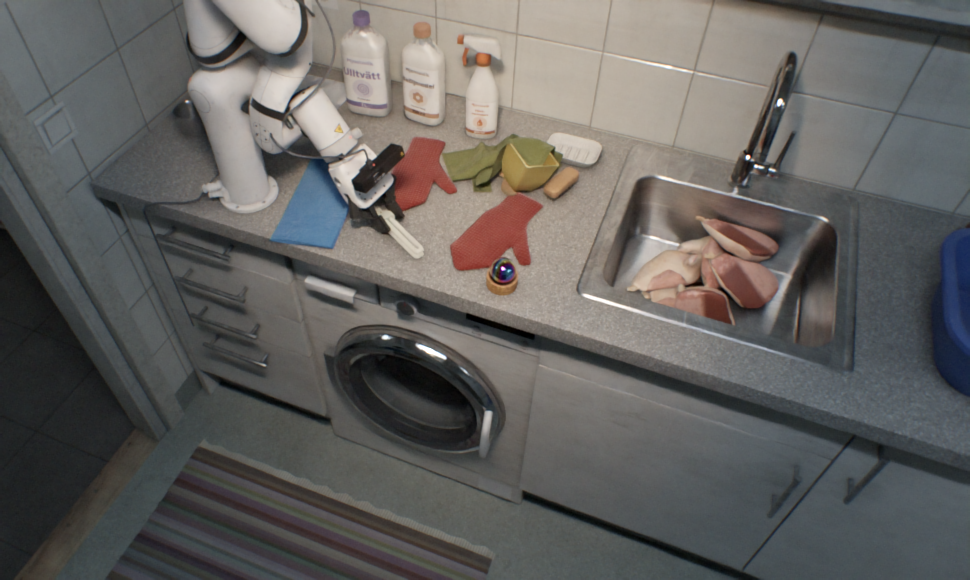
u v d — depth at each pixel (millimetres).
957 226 1486
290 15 1112
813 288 1506
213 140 1385
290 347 1829
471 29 1648
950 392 1208
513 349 1496
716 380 1233
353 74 1654
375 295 1544
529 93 1711
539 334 1332
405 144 1661
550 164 1506
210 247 1637
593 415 1523
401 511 2010
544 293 1353
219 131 1359
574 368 1432
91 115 1546
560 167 1607
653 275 1576
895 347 1272
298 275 1604
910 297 1352
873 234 1468
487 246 1424
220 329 1910
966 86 1330
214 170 1595
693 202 1594
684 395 1359
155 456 2120
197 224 1515
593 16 1513
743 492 1511
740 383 1218
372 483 2067
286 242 1438
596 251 1424
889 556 1471
